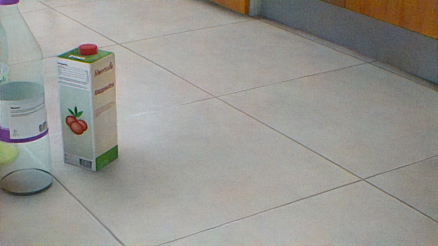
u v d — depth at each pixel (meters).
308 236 1.118
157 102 1.593
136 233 1.138
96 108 1.263
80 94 1.256
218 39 1.970
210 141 1.416
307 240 1.108
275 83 1.677
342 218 1.160
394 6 1.629
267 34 2.002
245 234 1.127
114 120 1.318
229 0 2.177
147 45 1.938
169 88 1.663
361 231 1.126
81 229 1.152
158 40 1.973
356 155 1.351
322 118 1.500
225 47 1.909
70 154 1.332
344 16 1.861
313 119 1.496
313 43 1.928
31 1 2.378
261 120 1.497
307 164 1.324
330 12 1.902
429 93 1.612
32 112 1.178
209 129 1.464
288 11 2.048
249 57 1.837
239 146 1.394
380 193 1.226
